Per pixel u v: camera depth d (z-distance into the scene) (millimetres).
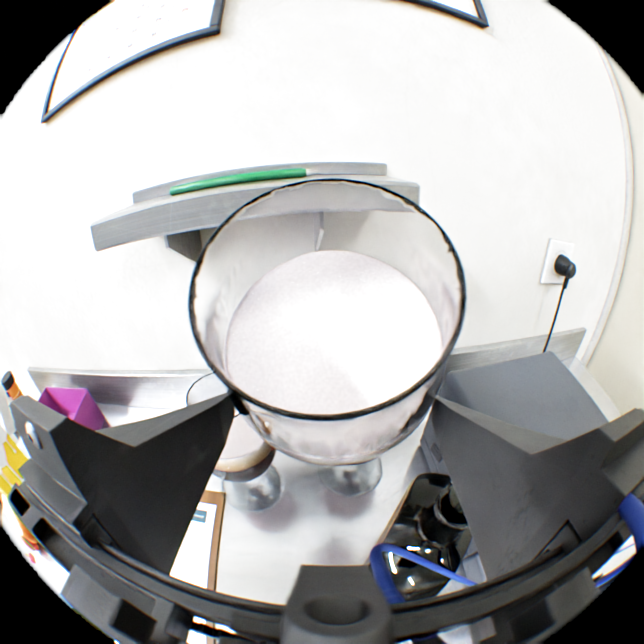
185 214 192
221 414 91
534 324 448
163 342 377
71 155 198
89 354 369
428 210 321
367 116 254
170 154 246
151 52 146
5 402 311
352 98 241
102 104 174
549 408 226
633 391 353
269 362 98
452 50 196
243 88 219
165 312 352
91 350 366
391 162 286
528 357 303
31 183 186
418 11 157
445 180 301
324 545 250
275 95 230
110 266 302
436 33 180
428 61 210
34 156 161
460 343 443
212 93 215
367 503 300
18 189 174
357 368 95
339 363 97
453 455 81
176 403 420
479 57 196
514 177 299
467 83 225
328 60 210
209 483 316
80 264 288
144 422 63
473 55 196
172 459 62
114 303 331
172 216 191
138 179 252
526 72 195
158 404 418
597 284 422
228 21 154
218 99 221
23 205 197
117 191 252
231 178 222
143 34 121
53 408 334
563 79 180
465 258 361
